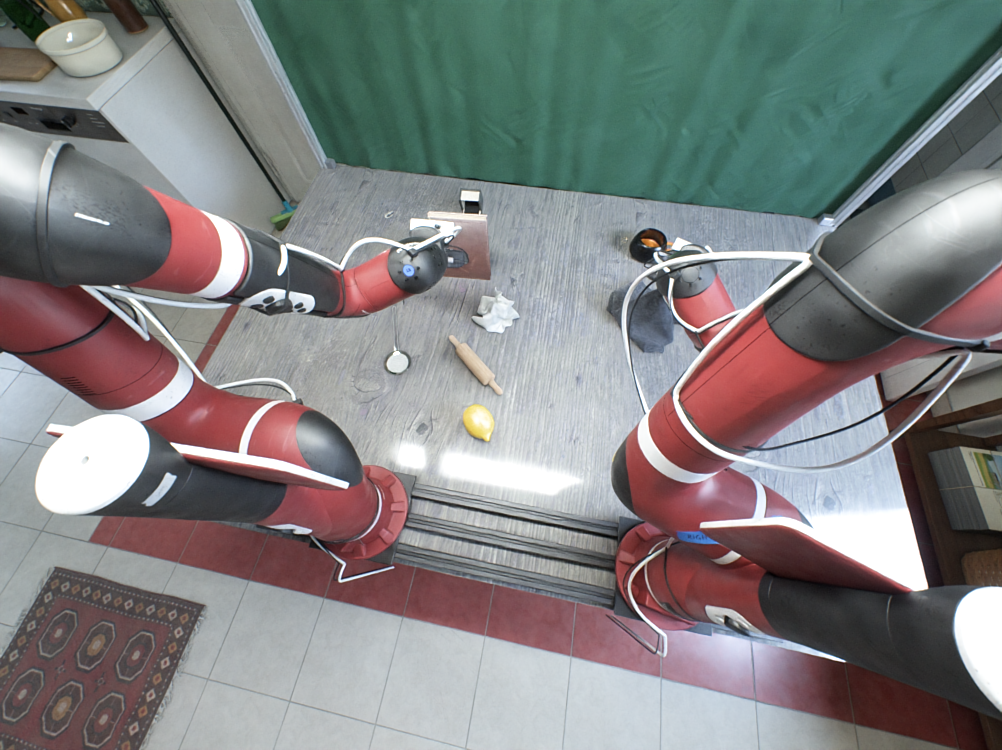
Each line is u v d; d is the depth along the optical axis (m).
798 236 1.207
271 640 1.373
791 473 0.895
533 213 1.276
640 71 0.962
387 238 1.242
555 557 0.804
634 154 1.160
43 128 1.477
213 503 0.377
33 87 1.335
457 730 1.255
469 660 1.335
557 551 0.813
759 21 0.836
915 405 1.697
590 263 1.179
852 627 0.309
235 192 1.943
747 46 0.879
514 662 1.330
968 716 1.241
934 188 0.205
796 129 1.014
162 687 1.316
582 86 1.019
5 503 1.601
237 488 0.400
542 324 1.087
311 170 2.084
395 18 0.960
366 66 1.076
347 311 0.608
